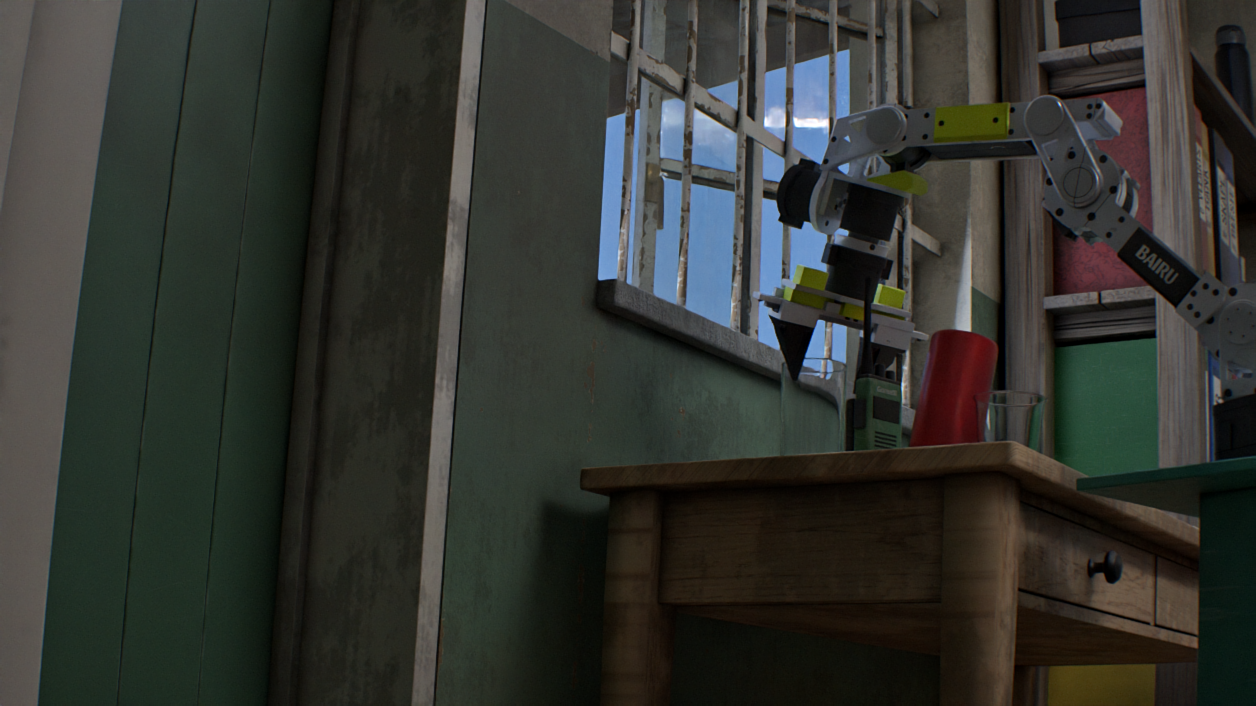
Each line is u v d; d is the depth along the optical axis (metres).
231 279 1.664
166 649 1.556
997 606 1.456
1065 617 1.641
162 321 1.589
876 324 1.850
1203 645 1.489
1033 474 1.489
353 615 1.621
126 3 1.578
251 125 1.702
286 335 1.719
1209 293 1.555
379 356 1.672
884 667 2.325
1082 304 2.670
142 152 1.584
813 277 1.815
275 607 1.669
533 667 1.702
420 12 1.744
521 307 1.736
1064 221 1.669
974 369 1.680
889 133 1.799
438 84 1.705
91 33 0.465
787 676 2.106
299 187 1.751
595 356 1.832
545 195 1.784
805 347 1.838
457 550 1.624
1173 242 2.594
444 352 1.636
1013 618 1.485
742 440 2.062
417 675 1.565
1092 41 2.825
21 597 0.431
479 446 1.664
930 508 1.527
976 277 2.698
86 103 0.462
